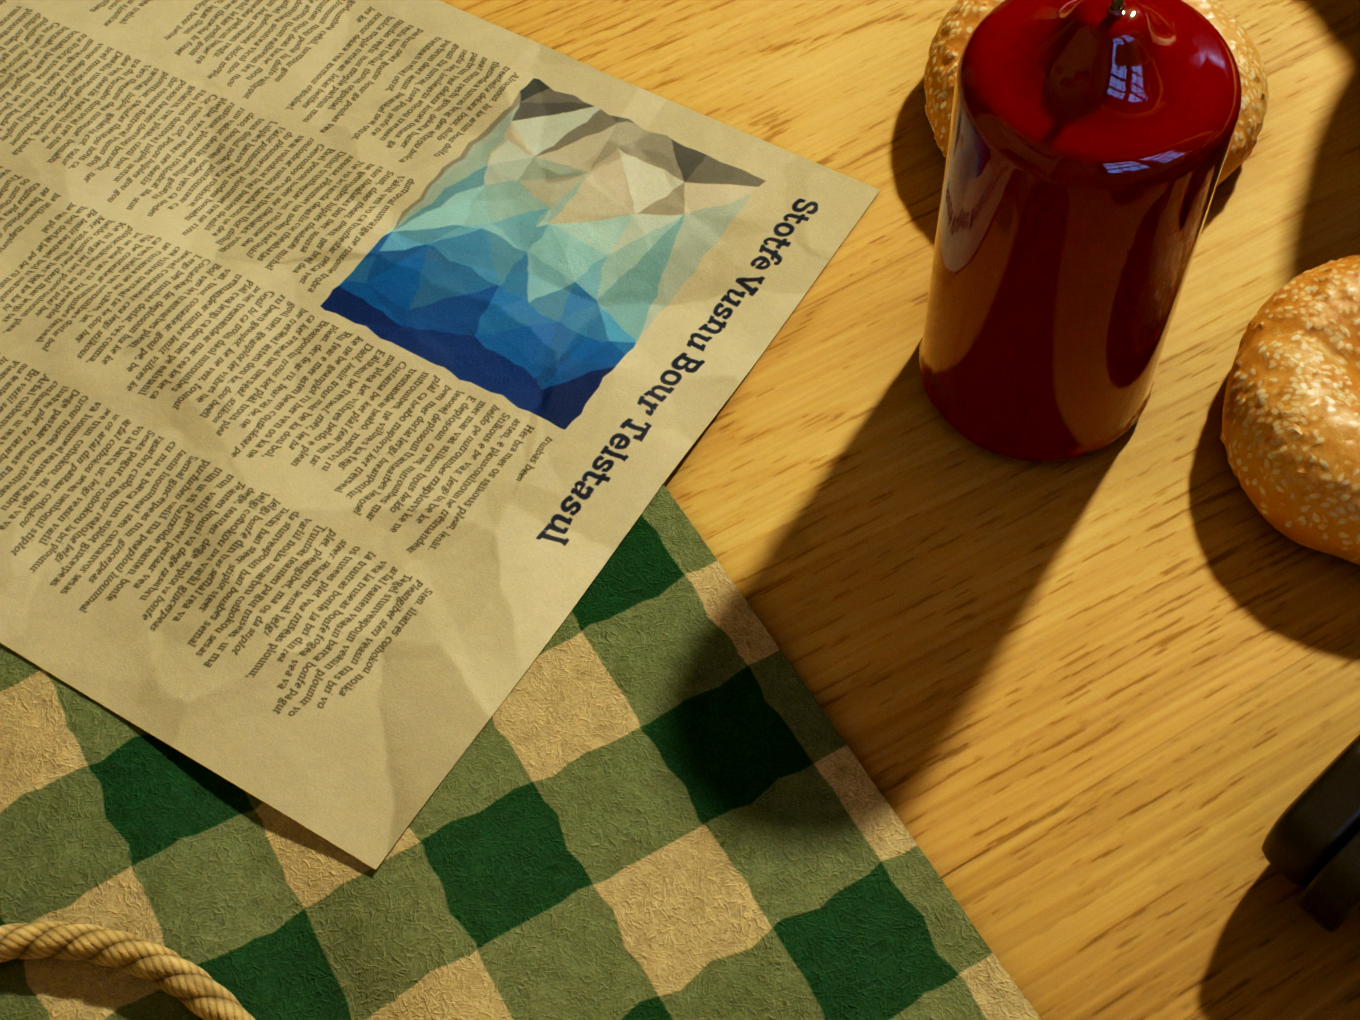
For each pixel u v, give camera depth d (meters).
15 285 0.446
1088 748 0.376
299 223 0.451
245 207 0.456
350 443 0.415
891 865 0.360
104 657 0.387
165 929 0.355
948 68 0.449
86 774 0.373
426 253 0.445
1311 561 0.398
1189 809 0.368
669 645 0.388
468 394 0.423
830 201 0.455
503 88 0.478
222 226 0.452
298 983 0.351
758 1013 0.344
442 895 0.355
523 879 0.357
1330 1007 0.346
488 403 0.421
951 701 0.382
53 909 0.359
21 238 0.456
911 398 0.424
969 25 0.453
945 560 0.400
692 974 0.347
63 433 0.418
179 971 0.343
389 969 0.349
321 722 0.376
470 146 0.465
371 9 0.495
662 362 0.428
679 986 0.346
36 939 0.349
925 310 0.437
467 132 0.469
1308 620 0.390
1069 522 0.405
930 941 0.352
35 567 0.399
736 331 0.434
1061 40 0.331
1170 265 0.357
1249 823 0.366
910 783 0.373
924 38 0.485
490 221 0.450
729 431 0.420
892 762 0.375
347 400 0.422
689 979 0.347
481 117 0.472
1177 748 0.375
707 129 0.469
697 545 0.400
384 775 0.369
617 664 0.385
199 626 0.389
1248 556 0.399
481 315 0.435
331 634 0.387
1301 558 0.398
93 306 0.436
